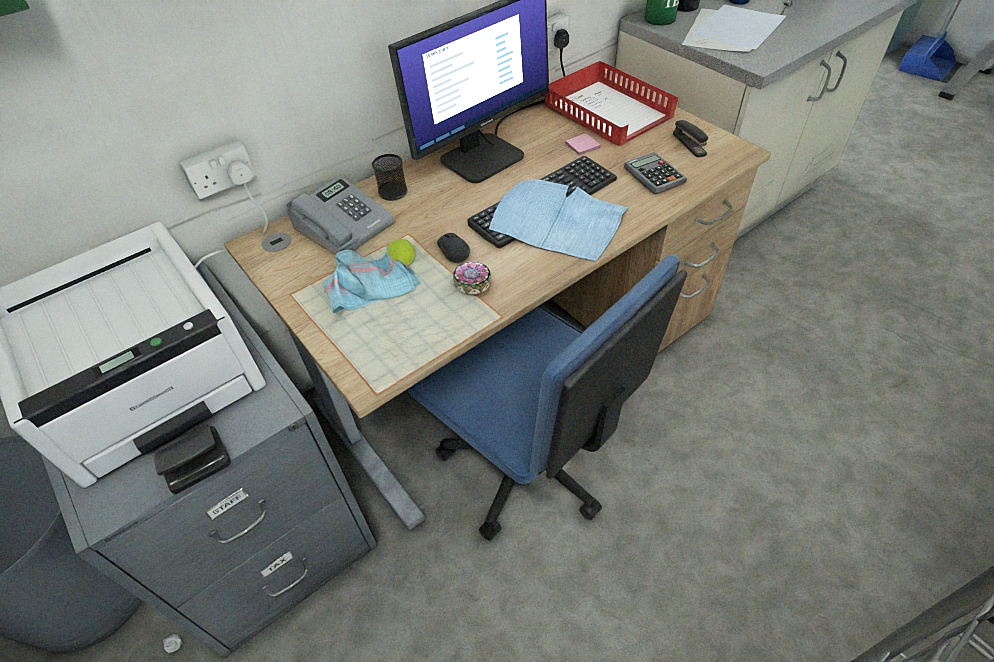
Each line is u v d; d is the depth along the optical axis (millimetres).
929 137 3112
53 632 1538
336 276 1456
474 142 1853
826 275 2498
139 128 1374
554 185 1704
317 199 1632
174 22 1300
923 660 1580
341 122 1682
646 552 1784
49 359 1156
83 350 1167
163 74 1343
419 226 1649
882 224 2691
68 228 1399
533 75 1762
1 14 1011
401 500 1875
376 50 1626
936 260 2532
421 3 1632
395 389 1299
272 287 1514
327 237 1566
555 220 1630
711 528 1824
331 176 1760
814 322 2336
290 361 2074
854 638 1618
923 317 2333
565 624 1664
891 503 1856
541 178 1738
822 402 2100
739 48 1949
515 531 1839
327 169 1738
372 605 1715
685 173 1762
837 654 1595
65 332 1200
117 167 1391
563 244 1569
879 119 3238
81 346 1174
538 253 1561
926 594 1684
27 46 1173
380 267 1526
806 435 2018
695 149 1823
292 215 1603
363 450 1995
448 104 1611
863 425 2035
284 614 1708
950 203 2767
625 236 1591
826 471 1932
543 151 1862
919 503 1853
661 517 1852
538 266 1529
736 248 2624
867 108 3313
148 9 1259
